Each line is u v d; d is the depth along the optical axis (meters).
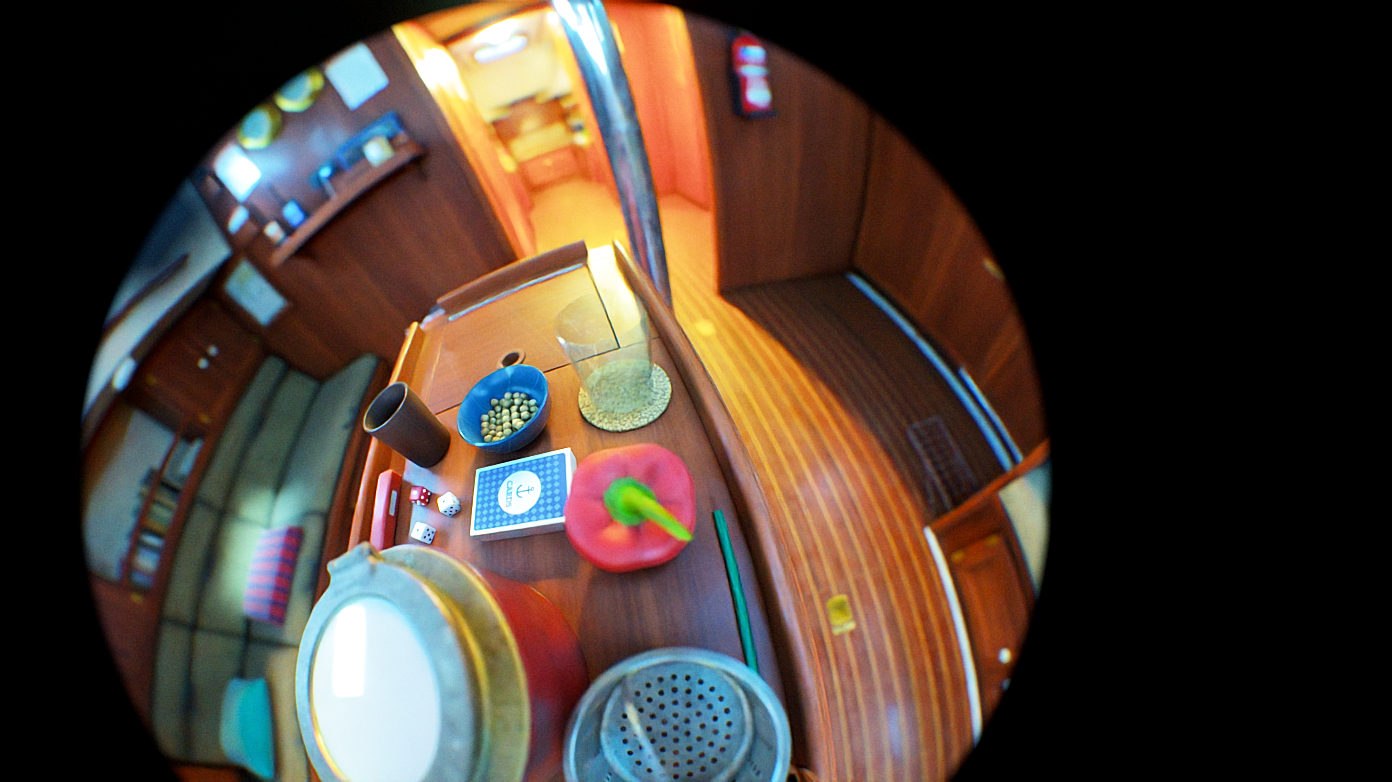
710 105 0.599
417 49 0.540
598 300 0.379
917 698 0.452
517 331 0.403
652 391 0.277
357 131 0.574
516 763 0.103
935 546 0.597
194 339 0.799
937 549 0.591
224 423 0.973
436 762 0.096
